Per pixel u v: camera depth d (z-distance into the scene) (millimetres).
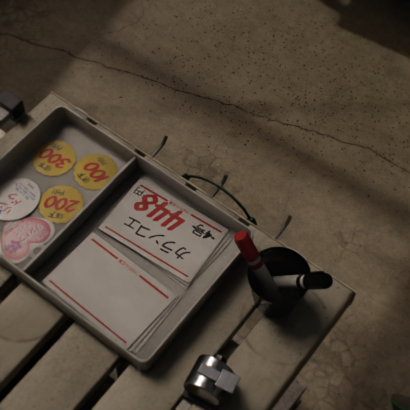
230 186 2039
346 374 1798
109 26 2300
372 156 2089
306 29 2303
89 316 1034
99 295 1049
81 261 1073
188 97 2178
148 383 1000
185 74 2217
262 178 2052
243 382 1002
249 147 2099
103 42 2271
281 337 1032
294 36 2289
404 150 2100
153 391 995
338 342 1836
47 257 1074
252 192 2031
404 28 2309
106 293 1051
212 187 2037
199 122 2137
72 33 2286
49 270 1071
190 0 2354
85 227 1104
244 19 2319
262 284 1012
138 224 1102
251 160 2079
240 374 1007
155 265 1075
